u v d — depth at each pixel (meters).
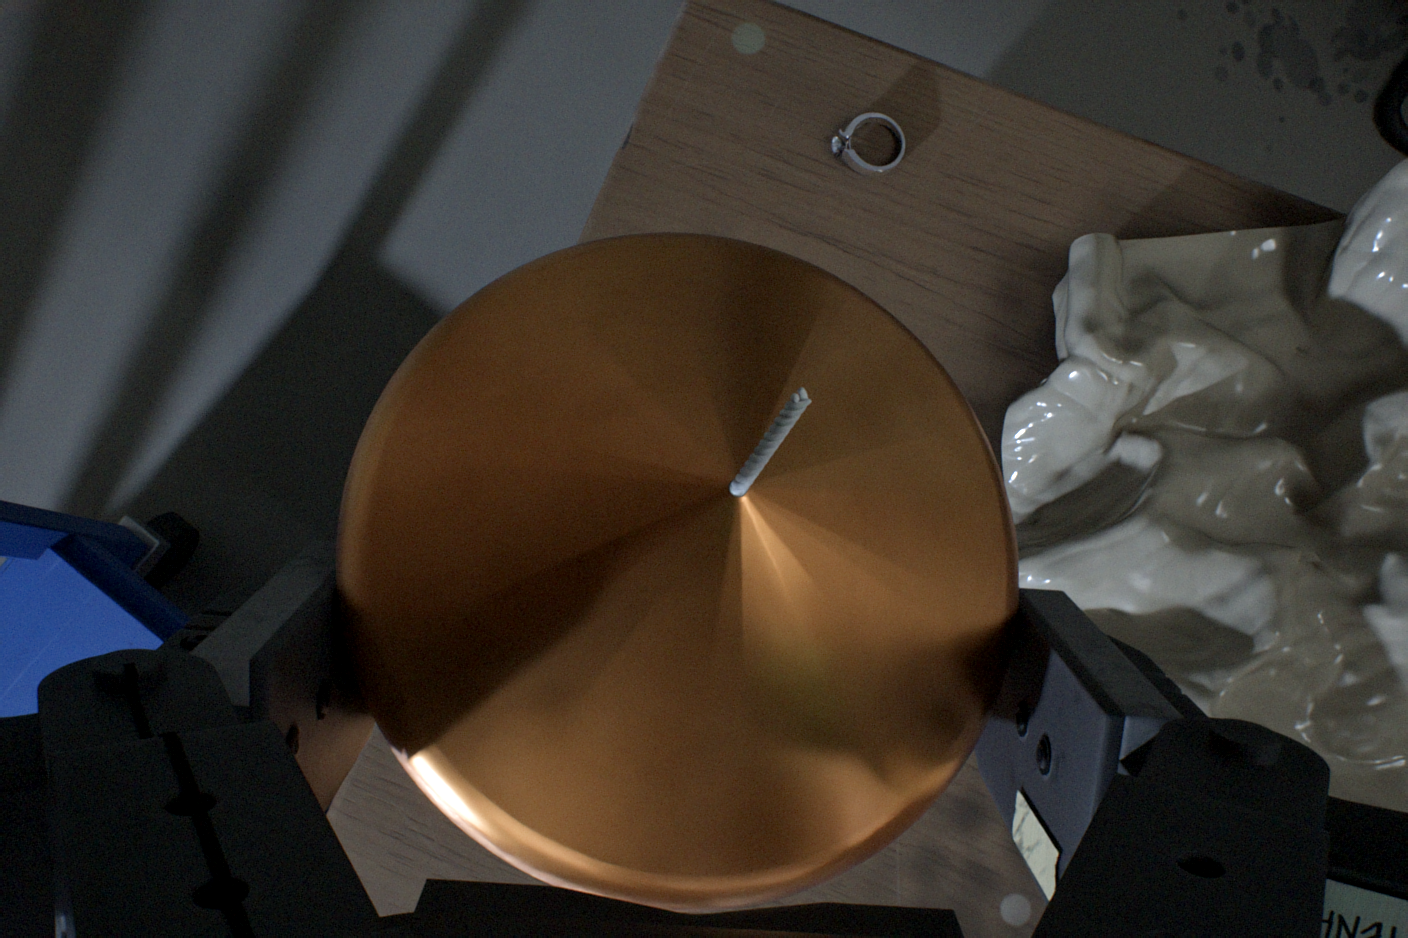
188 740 0.070
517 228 1.074
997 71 1.102
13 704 0.785
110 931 0.052
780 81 0.411
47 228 1.069
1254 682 0.332
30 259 1.065
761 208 0.404
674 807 0.107
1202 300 0.388
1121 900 0.061
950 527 0.119
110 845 0.059
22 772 0.085
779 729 0.107
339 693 0.119
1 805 0.082
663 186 0.405
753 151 0.407
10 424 1.040
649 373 0.112
